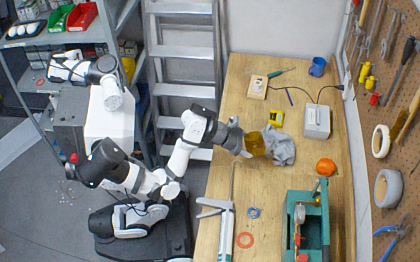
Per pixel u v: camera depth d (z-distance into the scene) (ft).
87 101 3.792
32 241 6.962
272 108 5.433
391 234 2.617
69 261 6.703
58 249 6.881
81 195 7.822
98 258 6.787
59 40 4.845
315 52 6.099
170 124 6.937
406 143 2.607
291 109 5.406
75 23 5.054
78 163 4.105
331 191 4.428
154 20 6.093
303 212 3.443
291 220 3.755
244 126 5.218
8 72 5.616
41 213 7.479
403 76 2.756
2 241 6.841
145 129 6.870
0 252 6.579
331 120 5.229
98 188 7.945
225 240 3.893
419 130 2.352
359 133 4.223
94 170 3.329
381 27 3.324
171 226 6.632
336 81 5.484
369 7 3.719
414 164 2.388
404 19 2.614
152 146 8.217
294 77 5.888
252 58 6.253
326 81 5.806
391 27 2.770
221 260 3.751
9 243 6.840
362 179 3.890
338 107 5.239
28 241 6.951
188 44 6.459
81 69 4.184
